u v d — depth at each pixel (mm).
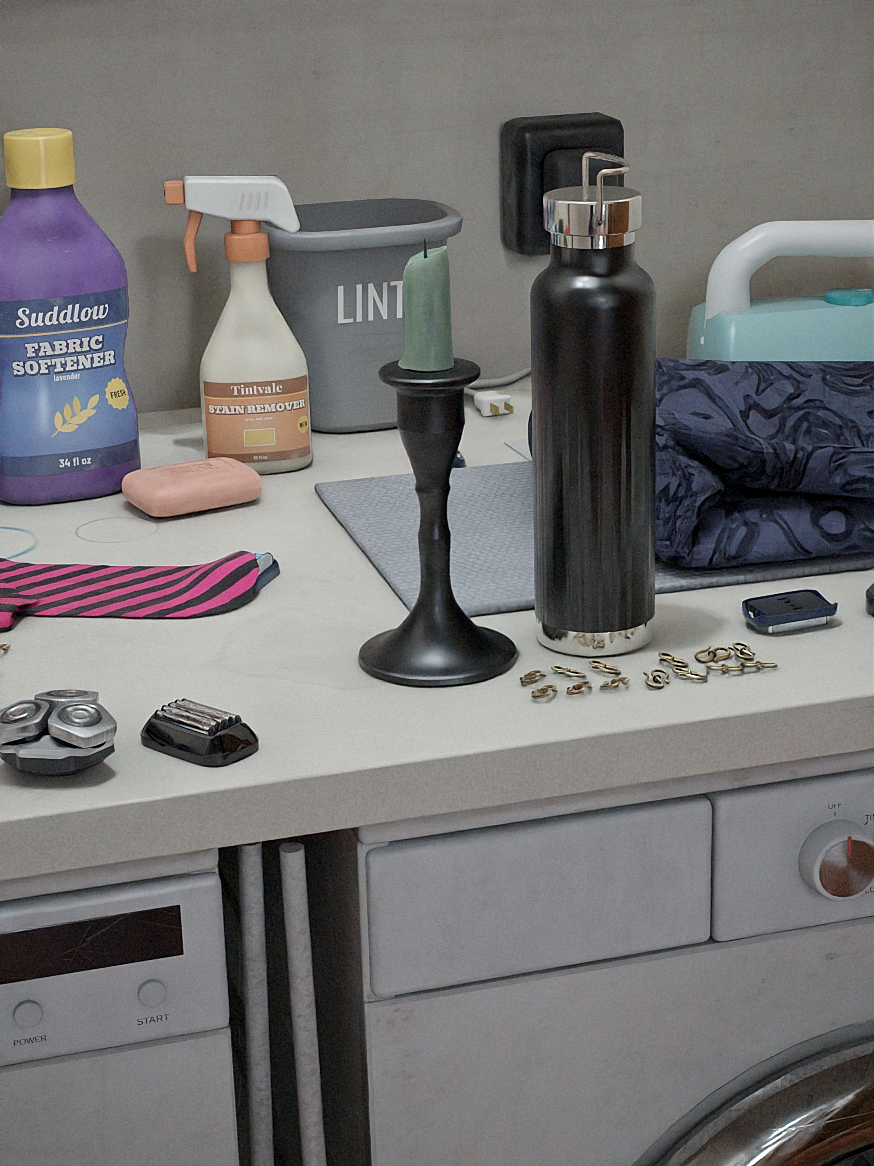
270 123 1928
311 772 1226
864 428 1710
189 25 1883
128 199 1913
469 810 1335
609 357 1311
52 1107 1319
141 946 1298
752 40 2028
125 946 1295
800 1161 1427
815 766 1395
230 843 1222
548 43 1976
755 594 1471
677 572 1494
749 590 1478
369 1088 1379
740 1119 1431
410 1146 1398
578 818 1362
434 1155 1405
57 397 1671
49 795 1207
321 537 1605
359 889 1340
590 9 1977
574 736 1263
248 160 1932
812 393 1710
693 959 1415
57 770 1211
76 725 1211
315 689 1337
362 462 1777
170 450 1823
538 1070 1407
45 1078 1312
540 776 1263
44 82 1864
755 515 1506
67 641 1423
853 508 1519
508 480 1698
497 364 2053
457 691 1329
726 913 1407
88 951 1290
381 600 1479
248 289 1714
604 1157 1442
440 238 1796
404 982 1356
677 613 1442
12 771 1237
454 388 1301
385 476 1716
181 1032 1324
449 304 1304
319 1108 1387
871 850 1398
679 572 1494
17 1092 1309
